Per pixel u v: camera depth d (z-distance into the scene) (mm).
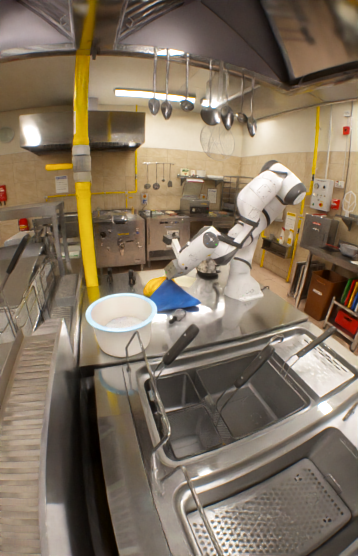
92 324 683
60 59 1628
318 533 348
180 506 367
